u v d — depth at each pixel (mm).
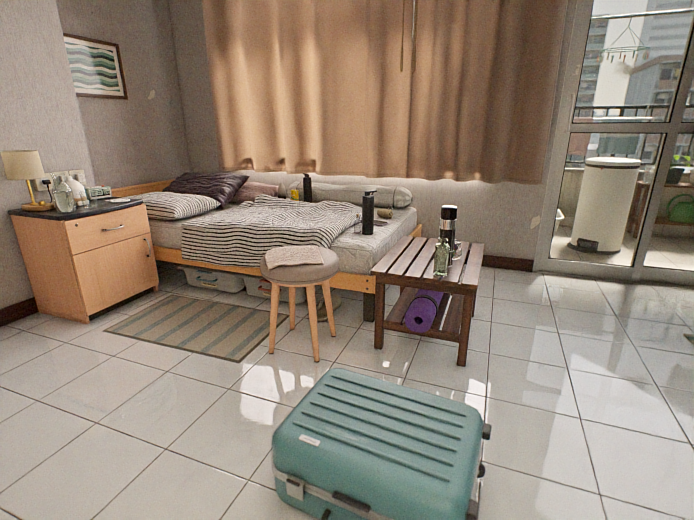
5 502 996
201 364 1573
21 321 1924
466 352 1529
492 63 2219
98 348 1688
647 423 1256
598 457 1128
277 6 2452
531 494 1015
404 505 787
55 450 1156
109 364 1574
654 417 1282
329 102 2542
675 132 2098
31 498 1007
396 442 898
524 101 2210
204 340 1743
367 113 2454
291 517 956
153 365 1567
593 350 1666
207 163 3269
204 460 1120
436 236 2736
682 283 2335
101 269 1911
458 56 2277
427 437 917
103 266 1919
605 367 1548
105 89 2552
